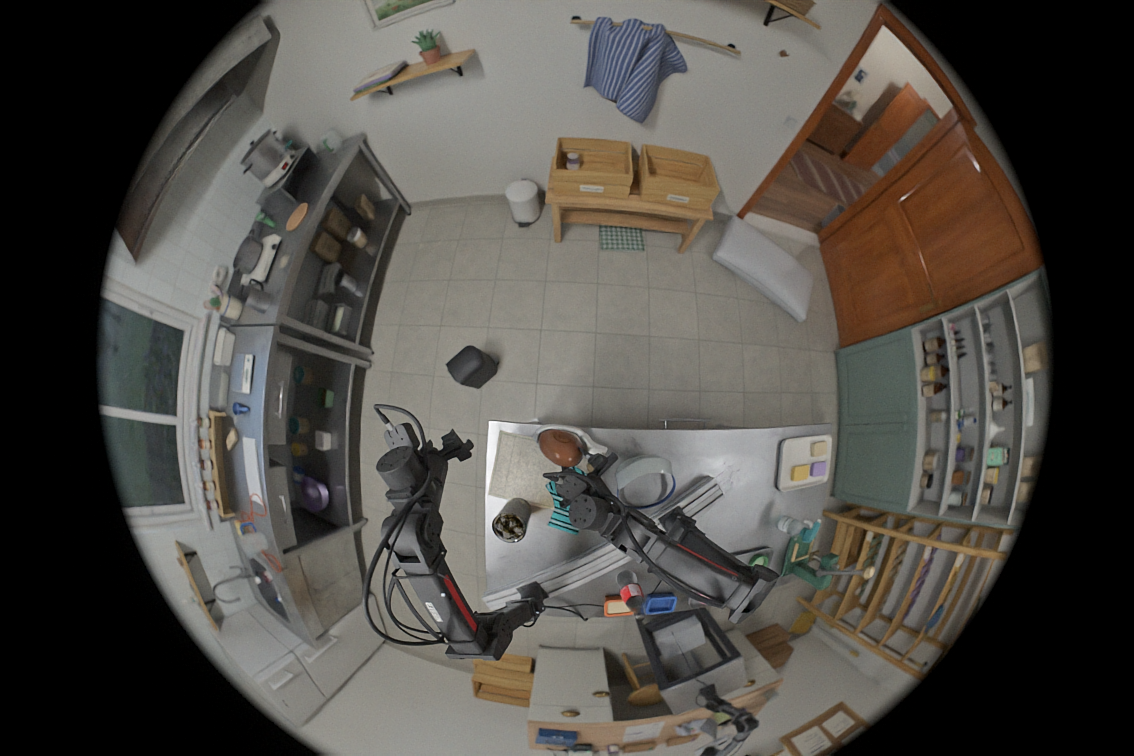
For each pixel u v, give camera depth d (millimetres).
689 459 760
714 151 1296
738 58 639
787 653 887
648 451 765
